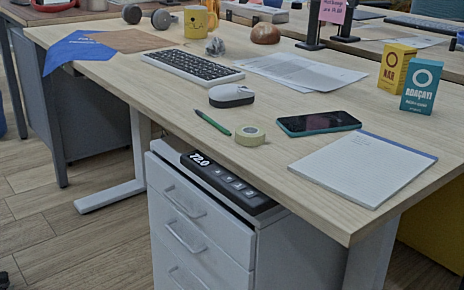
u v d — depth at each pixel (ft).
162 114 2.769
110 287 4.518
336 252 3.286
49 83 5.483
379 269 3.105
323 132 2.567
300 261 2.974
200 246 3.047
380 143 2.428
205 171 2.304
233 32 4.983
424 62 2.786
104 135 6.714
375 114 2.864
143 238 5.237
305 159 2.234
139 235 5.285
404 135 2.580
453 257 4.560
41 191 6.090
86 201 5.699
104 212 5.687
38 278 4.604
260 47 4.390
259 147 2.389
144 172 5.988
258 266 2.655
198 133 2.529
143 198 6.002
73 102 6.194
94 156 7.044
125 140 6.996
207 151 2.429
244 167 2.192
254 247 2.568
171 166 3.340
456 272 4.579
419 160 2.259
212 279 3.036
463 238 4.413
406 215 4.884
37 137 7.611
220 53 4.039
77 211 5.691
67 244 5.102
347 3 3.256
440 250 4.660
